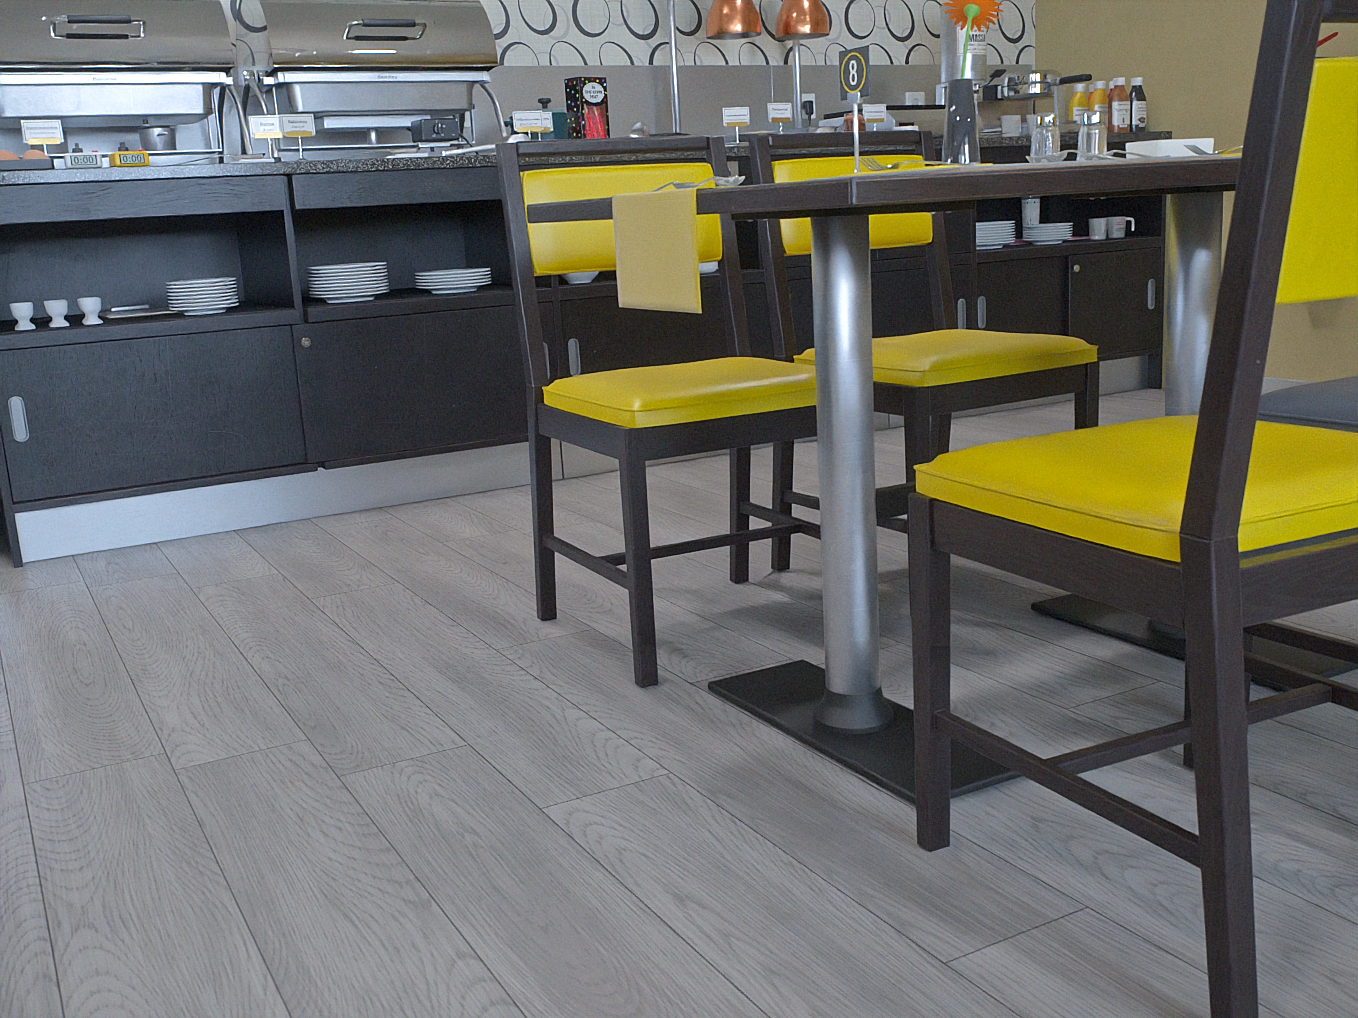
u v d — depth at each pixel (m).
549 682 2.163
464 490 3.705
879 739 1.811
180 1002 1.317
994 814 1.613
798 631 2.347
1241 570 1.112
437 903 1.480
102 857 1.638
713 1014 1.246
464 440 3.629
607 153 2.403
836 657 1.839
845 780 1.732
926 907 1.412
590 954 1.359
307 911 1.479
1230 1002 1.135
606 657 2.269
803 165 2.599
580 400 2.167
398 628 2.502
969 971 1.291
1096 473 1.281
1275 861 1.464
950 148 1.799
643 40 4.410
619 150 2.407
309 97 3.499
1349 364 4.229
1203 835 1.134
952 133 1.794
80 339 3.134
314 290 3.530
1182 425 1.488
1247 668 1.602
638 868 1.532
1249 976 1.139
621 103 4.395
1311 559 1.147
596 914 1.437
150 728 2.063
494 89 4.185
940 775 1.508
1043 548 1.276
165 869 1.597
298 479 3.482
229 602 2.748
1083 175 1.395
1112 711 1.908
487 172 3.533
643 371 2.309
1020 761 1.359
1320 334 4.302
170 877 1.577
